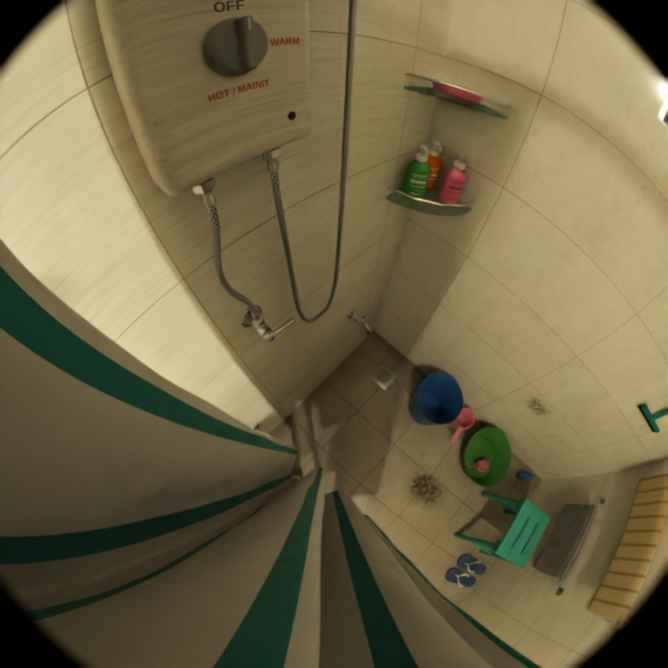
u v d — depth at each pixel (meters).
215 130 0.170
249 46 0.106
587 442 0.670
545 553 0.563
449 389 1.295
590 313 0.485
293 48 0.145
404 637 0.083
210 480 0.234
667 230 0.155
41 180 0.097
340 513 0.581
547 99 0.255
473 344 1.025
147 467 0.128
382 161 0.519
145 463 0.125
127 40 0.052
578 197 0.354
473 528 1.016
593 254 0.397
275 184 0.309
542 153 0.365
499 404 1.103
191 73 0.111
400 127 0.467
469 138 0.494
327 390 1.467
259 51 0.121
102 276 0.223
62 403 0.064
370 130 0.413
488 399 1.156
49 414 0.056
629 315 0.356
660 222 0.168
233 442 0.284
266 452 0.469
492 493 1.112
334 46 0.218
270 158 0.266
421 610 0.113
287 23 0.117
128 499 0.111
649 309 0.283
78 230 0.166
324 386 1.478
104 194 0.170
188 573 0.076
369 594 0.166
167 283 0.320
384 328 1.543
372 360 1.559
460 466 1.220
